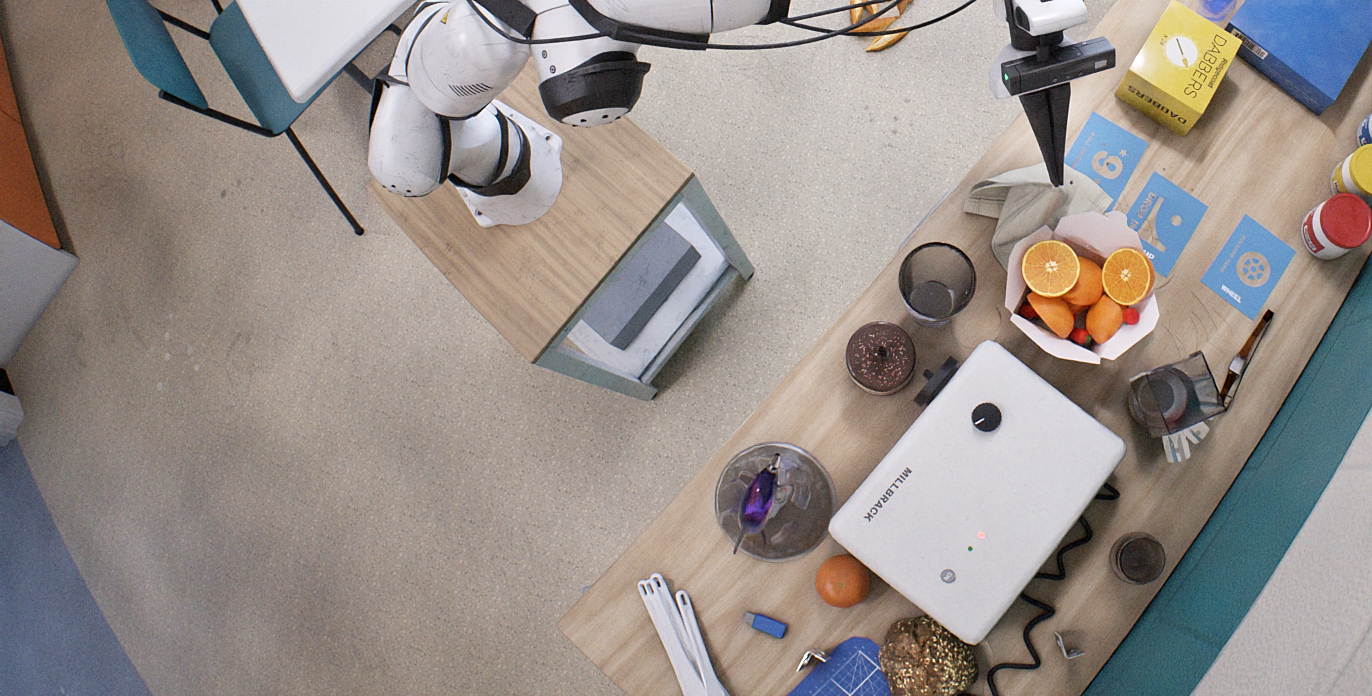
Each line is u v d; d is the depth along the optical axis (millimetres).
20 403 1215
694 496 936
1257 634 674
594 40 775
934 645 861
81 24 1799
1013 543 884
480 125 1024
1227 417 1080
